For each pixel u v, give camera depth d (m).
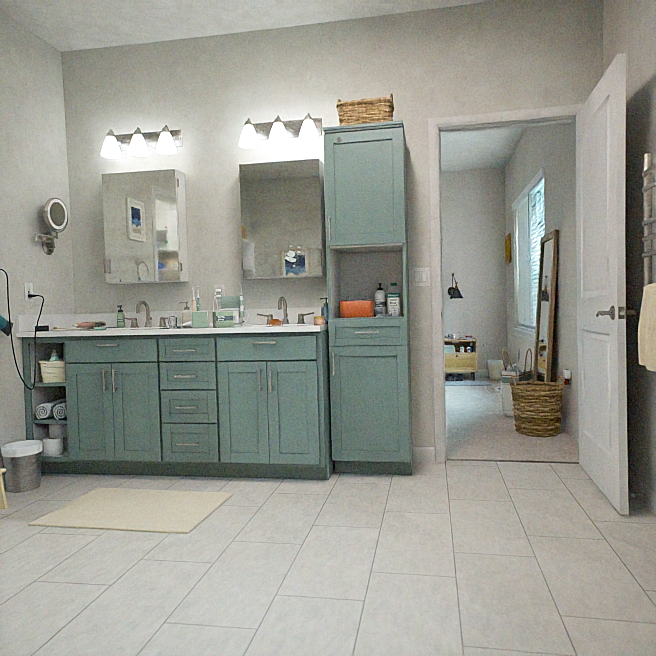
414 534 2.399
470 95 3.366
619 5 2.958
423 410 3.489
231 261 3.672
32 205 3.504
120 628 1.761
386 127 3.076
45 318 3.562
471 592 1.913
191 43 3.660
